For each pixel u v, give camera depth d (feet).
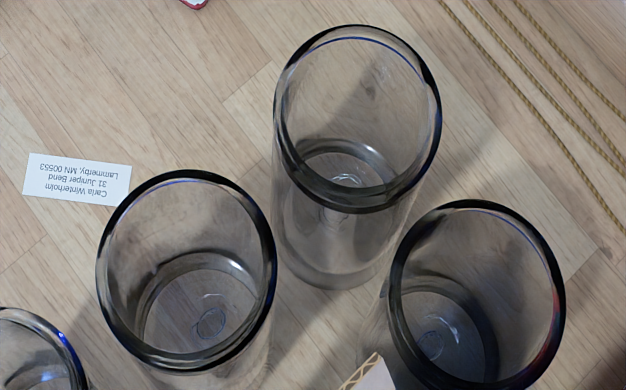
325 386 1.800
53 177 1.884
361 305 1.850
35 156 1.895
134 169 1.902
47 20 1.986
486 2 2.064
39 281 1.824
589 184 1.946
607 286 1.893
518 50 2.035
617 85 2.025
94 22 1.991
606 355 1.852
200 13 2.013
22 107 1.926
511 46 2.037
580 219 1.931
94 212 1.871
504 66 2.022
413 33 2.031
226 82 1.970
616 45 1.958
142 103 1.945
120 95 1.947
